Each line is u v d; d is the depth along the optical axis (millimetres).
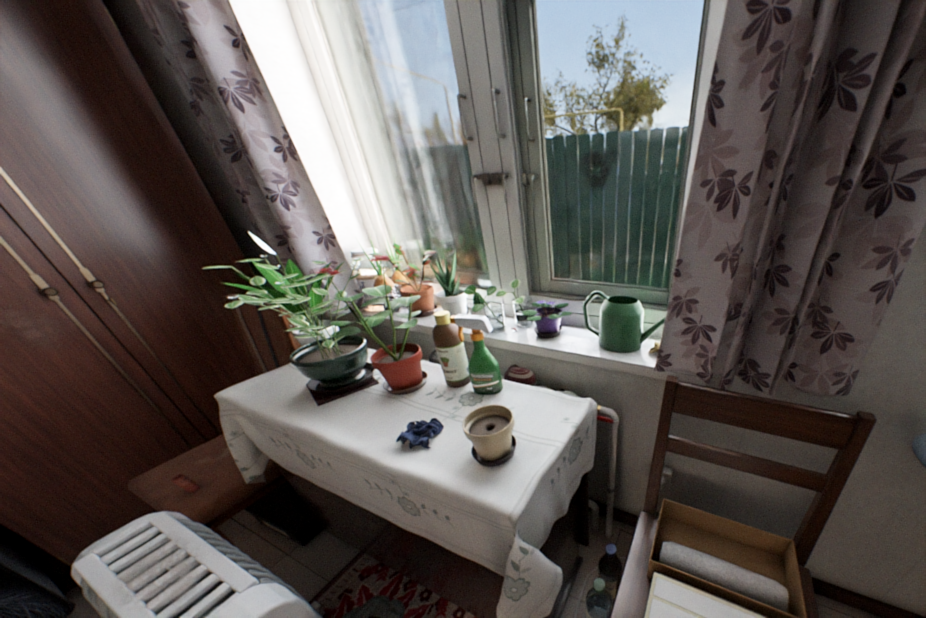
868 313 566
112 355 1056
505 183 953
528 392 857
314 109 1088
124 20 1062
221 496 971
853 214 538
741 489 1007
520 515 541
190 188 1142
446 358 832
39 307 926
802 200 523
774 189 503
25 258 894
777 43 452
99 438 1063
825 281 606
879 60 406
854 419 582
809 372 665
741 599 623
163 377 1166
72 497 1036
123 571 581
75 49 904
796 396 794
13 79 835
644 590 695
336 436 713
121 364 1076
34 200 890
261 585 565
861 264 538
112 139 983
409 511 718
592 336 1052
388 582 1128
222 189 1305
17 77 840
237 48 841
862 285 547
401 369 822
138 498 1165
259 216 1064
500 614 634
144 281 1087
